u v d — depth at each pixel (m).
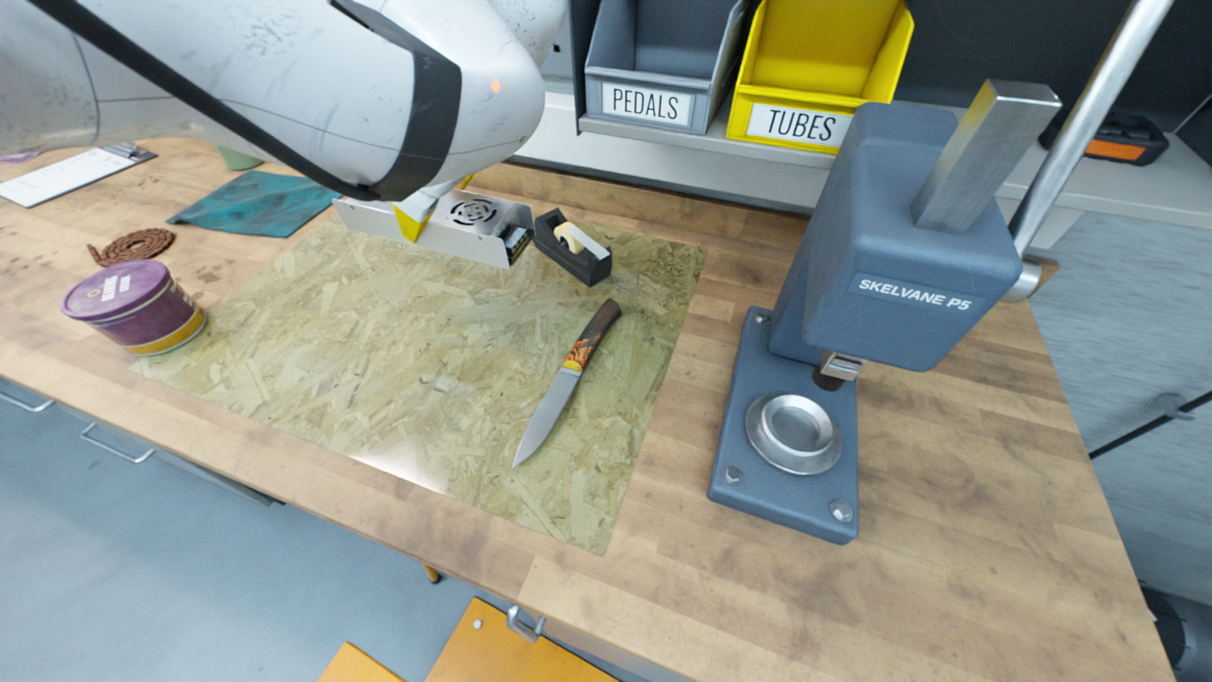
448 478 0.461
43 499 1.356
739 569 0.404
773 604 0.385
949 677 0.351
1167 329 0.623
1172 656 0.715
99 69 0.120
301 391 0.535
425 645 1.106
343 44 0.156
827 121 0.411
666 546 0.417
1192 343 0.626
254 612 1.155
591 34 0.465
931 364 0.289
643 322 0.610
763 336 0.546
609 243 0.730
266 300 0.642
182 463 1.067
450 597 1.176
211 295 0.651
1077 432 0.495
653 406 0.519
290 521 1.309
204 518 1.316
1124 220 0.546
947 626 0.374
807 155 0.434
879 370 0.554
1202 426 0.715
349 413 0.514
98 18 0.099
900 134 0.326
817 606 0.384
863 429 0.499
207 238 0.745
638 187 0.735
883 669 0.354
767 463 0.432
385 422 0.506
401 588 1.190
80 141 0.134
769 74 0.534
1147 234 0.549
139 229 0.764
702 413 0.514
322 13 0.150
